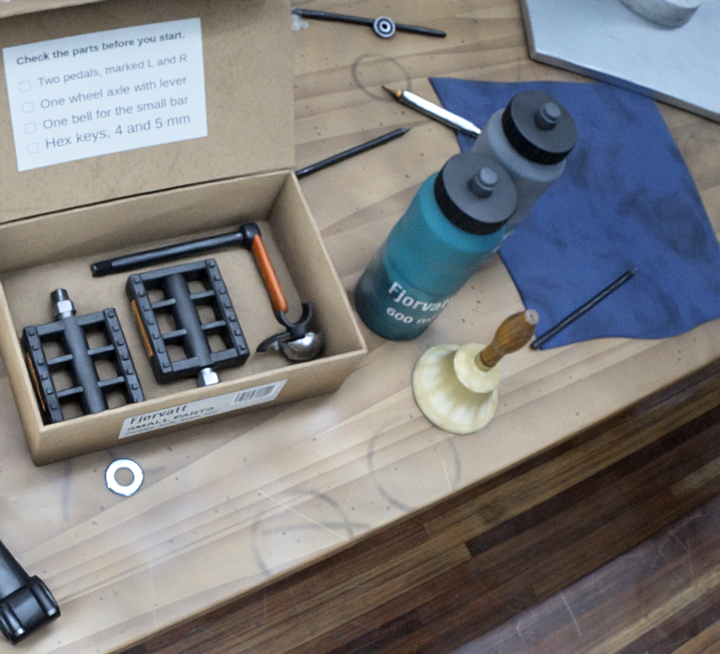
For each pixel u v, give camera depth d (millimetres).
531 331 788
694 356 973
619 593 1817
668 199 1022
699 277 999
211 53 793
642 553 1842
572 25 1052
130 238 920
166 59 786
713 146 1055
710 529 1870
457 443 920
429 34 1039
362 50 1027
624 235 1000
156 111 812
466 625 1776
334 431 912
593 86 1051
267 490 893
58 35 752
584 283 978
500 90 1030
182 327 897
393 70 1024
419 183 988
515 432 928
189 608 862
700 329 982
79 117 798
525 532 1829
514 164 797
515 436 927
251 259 941
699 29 1086
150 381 903
